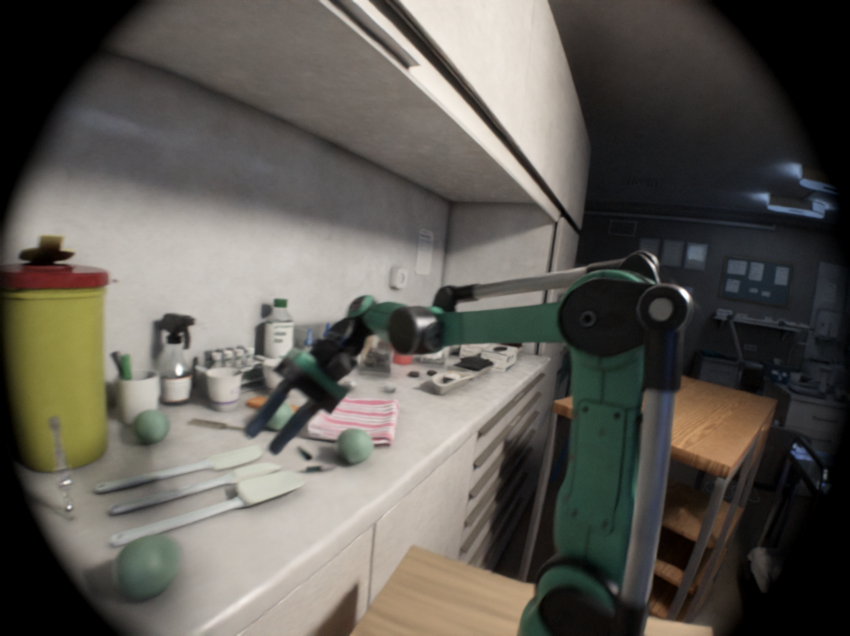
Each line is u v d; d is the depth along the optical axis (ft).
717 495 2.651
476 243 6.286
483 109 2.572
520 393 4.739
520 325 1.027
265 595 1.221
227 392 2.561
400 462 2.208
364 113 2.960
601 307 0.701
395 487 1.970
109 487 1.534
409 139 3.497
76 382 1.596
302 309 3.873
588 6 4.627
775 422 8.267
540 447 7.590
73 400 1.592
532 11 2.960
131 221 2.334
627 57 5.671
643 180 12.192
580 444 0.822
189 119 2.531
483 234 6.216
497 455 4.273
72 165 1.940
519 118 3.044
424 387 3.681
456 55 1.960
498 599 1.568
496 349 5.090
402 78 2.316
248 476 1.825
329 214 3.982
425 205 5.704
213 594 1.139
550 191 4.765
